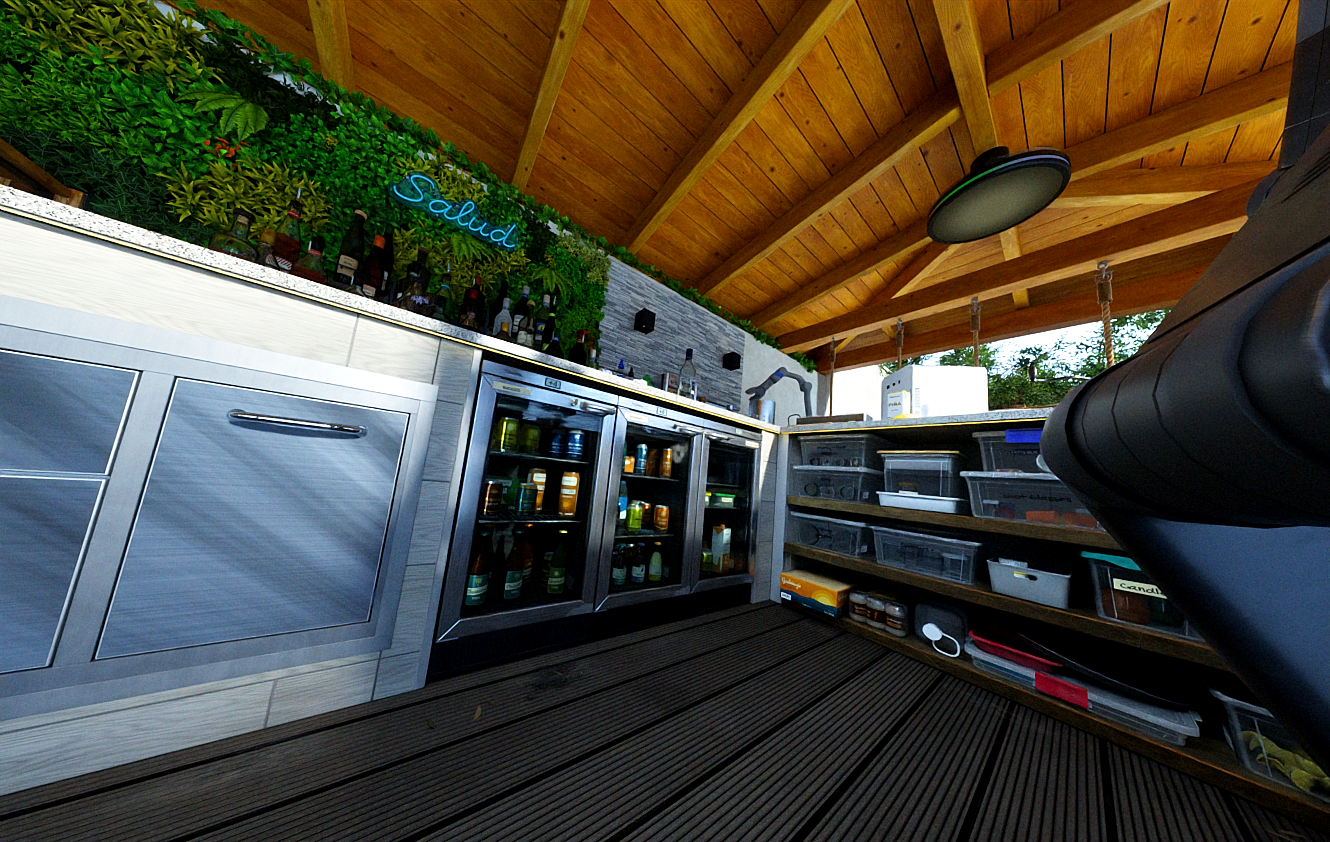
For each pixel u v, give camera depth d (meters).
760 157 1.830
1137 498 0.210
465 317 1.358
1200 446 0.142
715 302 3.086
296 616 0.651
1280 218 0.181
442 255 1.506
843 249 2.451
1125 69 1.367
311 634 0.663
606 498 1.092
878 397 4.963
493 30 1.362
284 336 0.658
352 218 1.325
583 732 0.692
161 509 0.560
